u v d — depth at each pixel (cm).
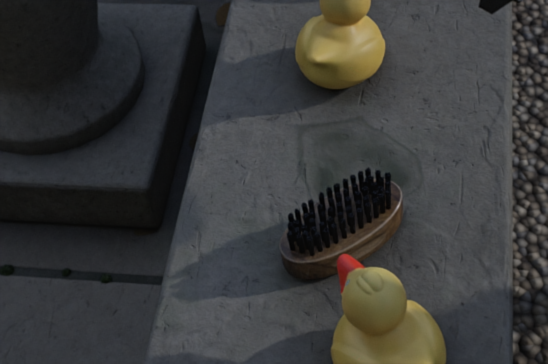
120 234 150.5
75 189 145.0
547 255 129.4
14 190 147.0
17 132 146.6
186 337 73.3
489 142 81.8
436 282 74.1
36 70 142.3
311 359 71.2
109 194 144.6
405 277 74.6
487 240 76.0
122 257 147.9
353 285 64.8
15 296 145.5
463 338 71.1
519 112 144.7
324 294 74.4
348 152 82.6
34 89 145.7
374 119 84.5
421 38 89.9
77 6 137.8
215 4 180.2
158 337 73.5
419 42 89.6
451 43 89.1
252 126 85.3
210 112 86.8
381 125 84.0
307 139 83.9
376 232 74.0
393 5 92.9
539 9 157.2
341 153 82.6
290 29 92.2
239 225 79.1
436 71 87.2
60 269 147.7
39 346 139.9
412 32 90.4
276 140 84.1
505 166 80.2
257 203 80.2
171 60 158.1
